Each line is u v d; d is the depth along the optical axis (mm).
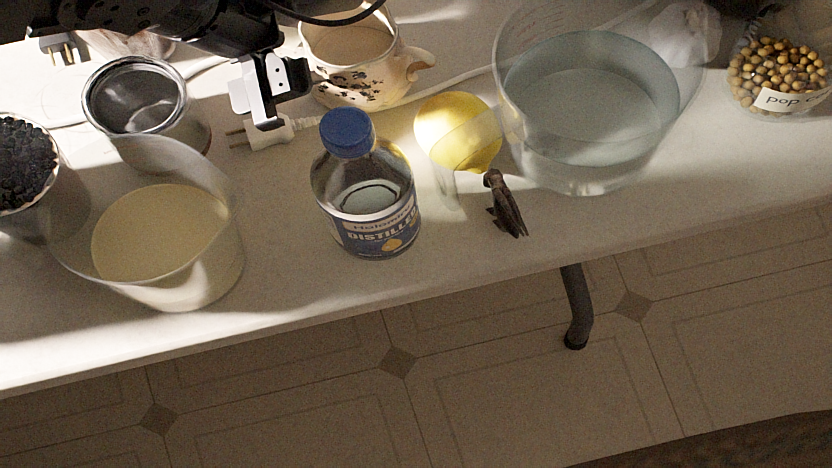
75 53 1083
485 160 1005
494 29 1075
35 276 1024
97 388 1745
